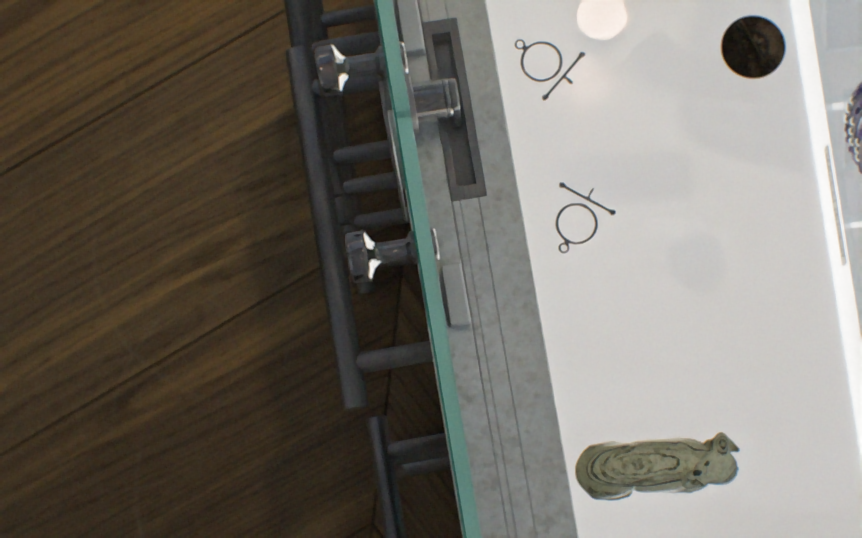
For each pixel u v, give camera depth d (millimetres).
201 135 1827
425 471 1579
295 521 1784
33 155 1827
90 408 1798
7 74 1836
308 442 1792
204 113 1829
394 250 932
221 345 1803
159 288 1810
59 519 1787
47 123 1830
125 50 1837
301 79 1108
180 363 1802
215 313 1807
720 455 816
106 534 1784
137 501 1788
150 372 1801
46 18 1842
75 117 1830
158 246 1815
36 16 1842
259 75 1833
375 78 1109
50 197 1822
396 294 1807
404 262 1638
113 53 1837
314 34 1267
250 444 1792
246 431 1794
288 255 1812
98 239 1817
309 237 1814
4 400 1800
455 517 1782
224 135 1826
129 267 1813
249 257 1813
